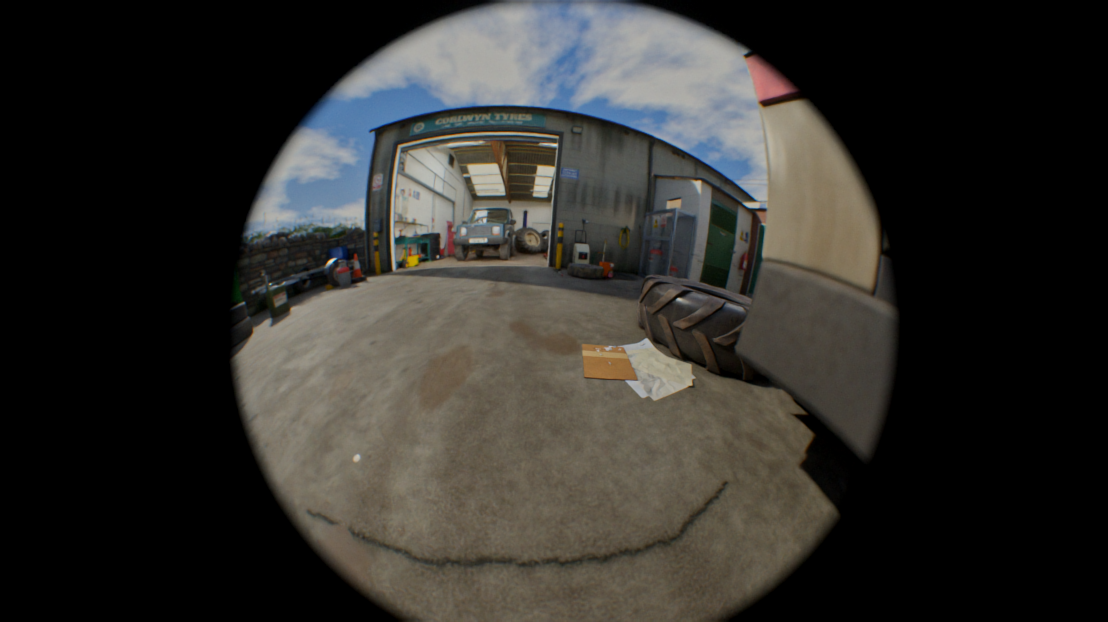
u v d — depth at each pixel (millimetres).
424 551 156
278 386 265
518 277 2792
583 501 319
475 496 300
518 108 2614
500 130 2906
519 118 2822
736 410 552
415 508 231
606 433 502
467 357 793
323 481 156
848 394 61
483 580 141
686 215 3285
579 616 93
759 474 295
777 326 171
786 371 153
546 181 10485
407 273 3206
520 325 1162
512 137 3215
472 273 3049
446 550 175
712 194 2816
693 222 3088
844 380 70
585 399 632
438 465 345
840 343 80
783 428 415
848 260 67
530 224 13786
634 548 214
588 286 2505
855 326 60
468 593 109
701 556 162
